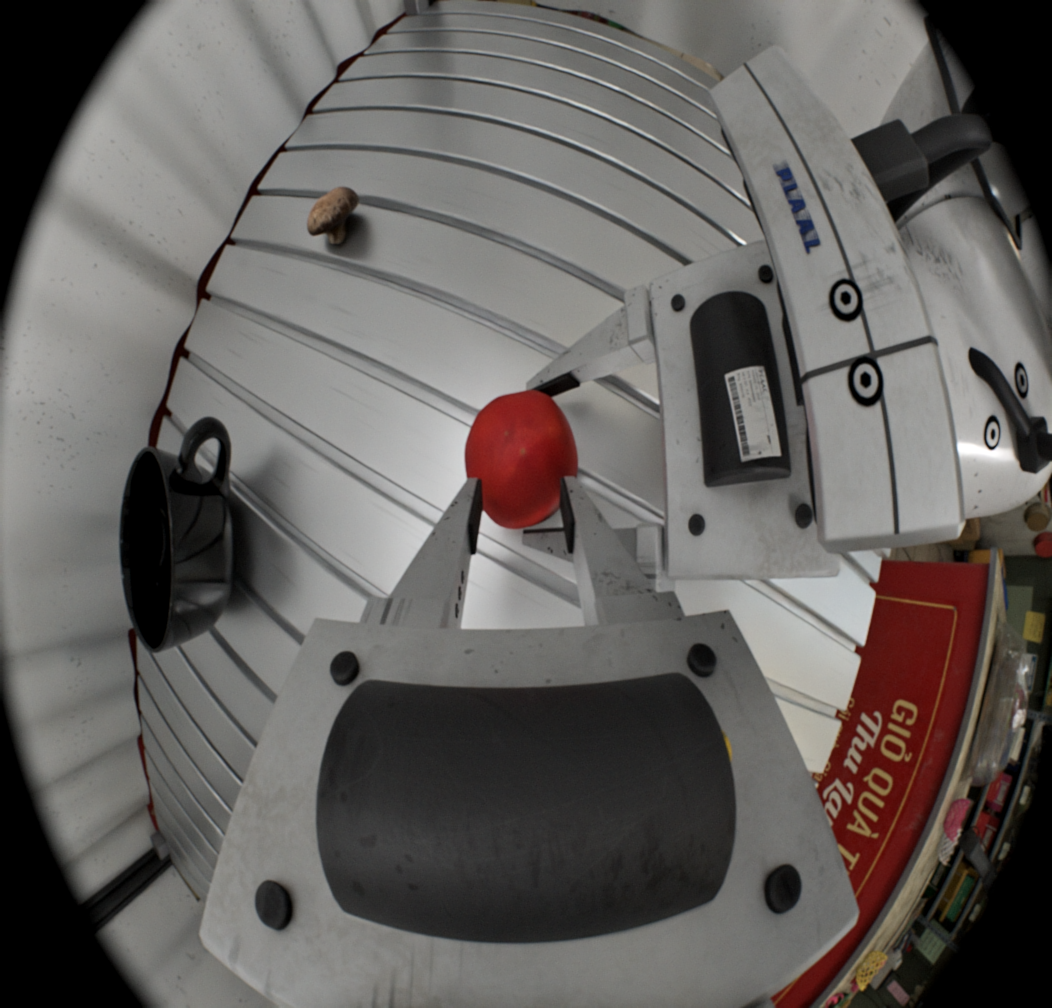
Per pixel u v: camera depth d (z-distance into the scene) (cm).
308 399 20.8
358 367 22.2
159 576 15.4
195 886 16.7
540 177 22.1
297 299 21.2
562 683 5.4
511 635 6.3
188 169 12.3
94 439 11.6
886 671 56.4
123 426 15.9
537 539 17.2
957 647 31.2
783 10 10.3
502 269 21.6
